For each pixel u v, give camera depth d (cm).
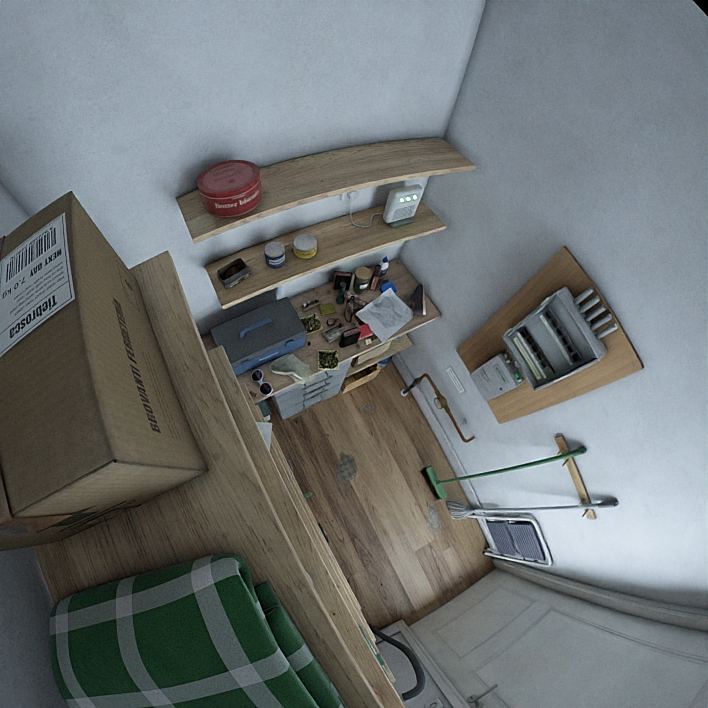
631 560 64.7
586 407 83.1
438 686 92.6
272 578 27.3
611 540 76.9
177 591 21.9
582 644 65.8
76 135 44.8
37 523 16.1
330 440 218.9
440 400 174.2
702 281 28.1
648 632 40.7
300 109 65.0
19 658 15.9
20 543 19.6
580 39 20.9
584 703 37.3
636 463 63.3
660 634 34.3
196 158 67.7
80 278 19.1
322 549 88.4
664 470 51.1
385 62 55.2
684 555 38.2
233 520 29.3
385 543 193.5
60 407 15.0
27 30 16.5
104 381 17.1
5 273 19.0
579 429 89.0
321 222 114.5
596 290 63.3
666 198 29.2
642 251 43.5
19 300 17.7
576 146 46.1
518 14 28.6
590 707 33.4
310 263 107.3
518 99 52.2
